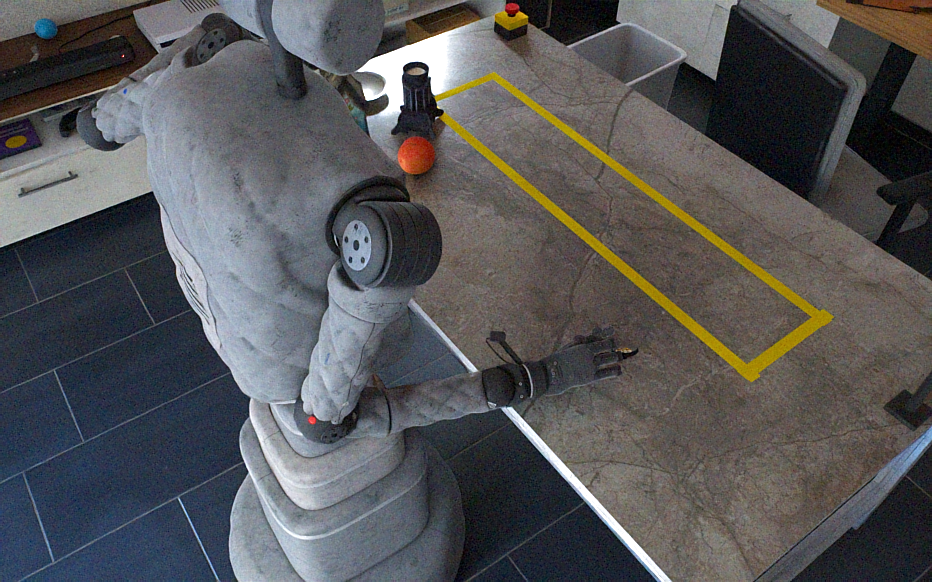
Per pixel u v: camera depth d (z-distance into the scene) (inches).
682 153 72.45
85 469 83.31
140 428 86.79
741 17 74.18
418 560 69.14
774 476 49.74
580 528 78.78
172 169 39.74
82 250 106.01
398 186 39.09
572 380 51.51
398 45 137.12
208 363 92.94
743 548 46.49
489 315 58.95
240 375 45.49
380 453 59.95
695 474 49.84
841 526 69.69
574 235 64.92
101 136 54.03
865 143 114.90
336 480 58.96
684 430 52.06
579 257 63.16
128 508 80.25
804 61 68.42
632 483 49.40
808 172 72.71
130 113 51.71
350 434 45.96
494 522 79.22
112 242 107.07
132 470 83.23
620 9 140.73
